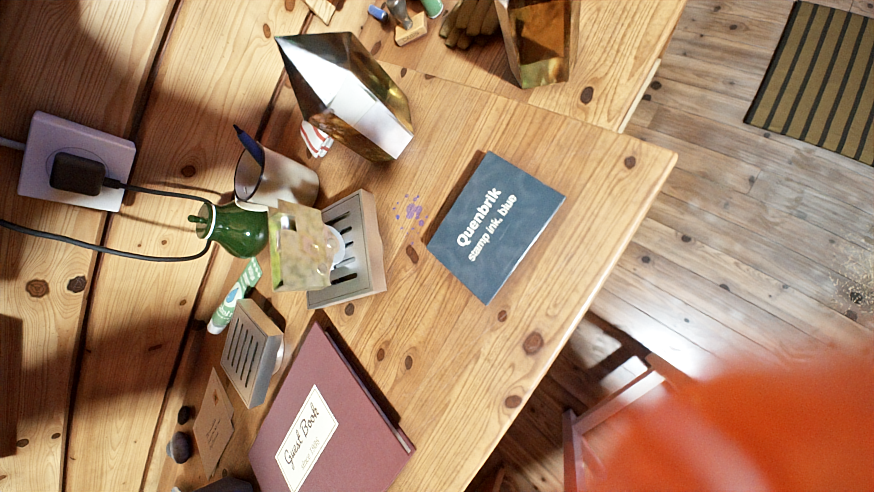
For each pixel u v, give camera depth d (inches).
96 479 16.59
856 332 21.67
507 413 7.68
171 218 14.10
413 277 9.94
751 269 27.04
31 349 11.22
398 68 11.79
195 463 17.09
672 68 33.11
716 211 29.29
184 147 13.14
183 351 18.48
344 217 11.22
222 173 15.13
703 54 31.47
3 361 10.38
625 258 33.47
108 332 13.90
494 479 34.05
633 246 33.19
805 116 25.59
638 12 9.23
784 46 26.89
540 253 7.82
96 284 13.01
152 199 13.03
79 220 11.04
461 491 8.05
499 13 8.70
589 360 33.98
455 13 13.14
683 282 30.12
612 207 7.04
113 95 10.23
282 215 7.92
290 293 13.61
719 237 28.88
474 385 8.28
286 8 13.66
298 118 15.42
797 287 24.79
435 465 8.55
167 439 20.22
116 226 12.36
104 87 9.90
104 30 9.15
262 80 14.48
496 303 8.28
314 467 9.91
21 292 10.22
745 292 27.07
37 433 12.57
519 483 35.96
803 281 24.58
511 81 11.46
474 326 8.54
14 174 8.76
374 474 8.51
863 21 22.76
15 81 7.82
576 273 7.28
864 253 22.04
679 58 32.80
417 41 14.59
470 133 9.52
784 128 26.43
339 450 9.39
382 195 11.25
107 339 13.99
